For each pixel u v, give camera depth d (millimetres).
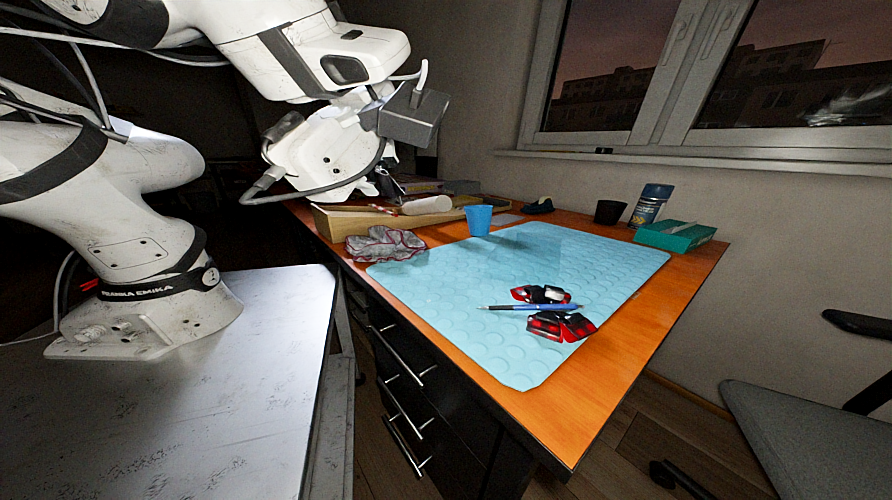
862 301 574
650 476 659
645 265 527
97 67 2440
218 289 425
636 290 437
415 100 206
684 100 766
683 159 693
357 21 1785
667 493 641
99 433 268
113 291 337
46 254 1822
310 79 181
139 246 324
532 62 1089
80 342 371
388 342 448
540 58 1039
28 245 1961
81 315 353
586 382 262
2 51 2139
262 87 196
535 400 241
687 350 855
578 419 226
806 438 425
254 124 2878
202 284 393
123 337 355
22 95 279
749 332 728
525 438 220
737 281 717
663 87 792
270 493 226
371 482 646
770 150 686
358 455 701
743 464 705
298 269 624
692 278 484
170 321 370
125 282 336
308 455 260
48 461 244
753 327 719
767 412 468
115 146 289
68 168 243
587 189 949
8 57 2165
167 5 156
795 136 638
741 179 658
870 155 583
